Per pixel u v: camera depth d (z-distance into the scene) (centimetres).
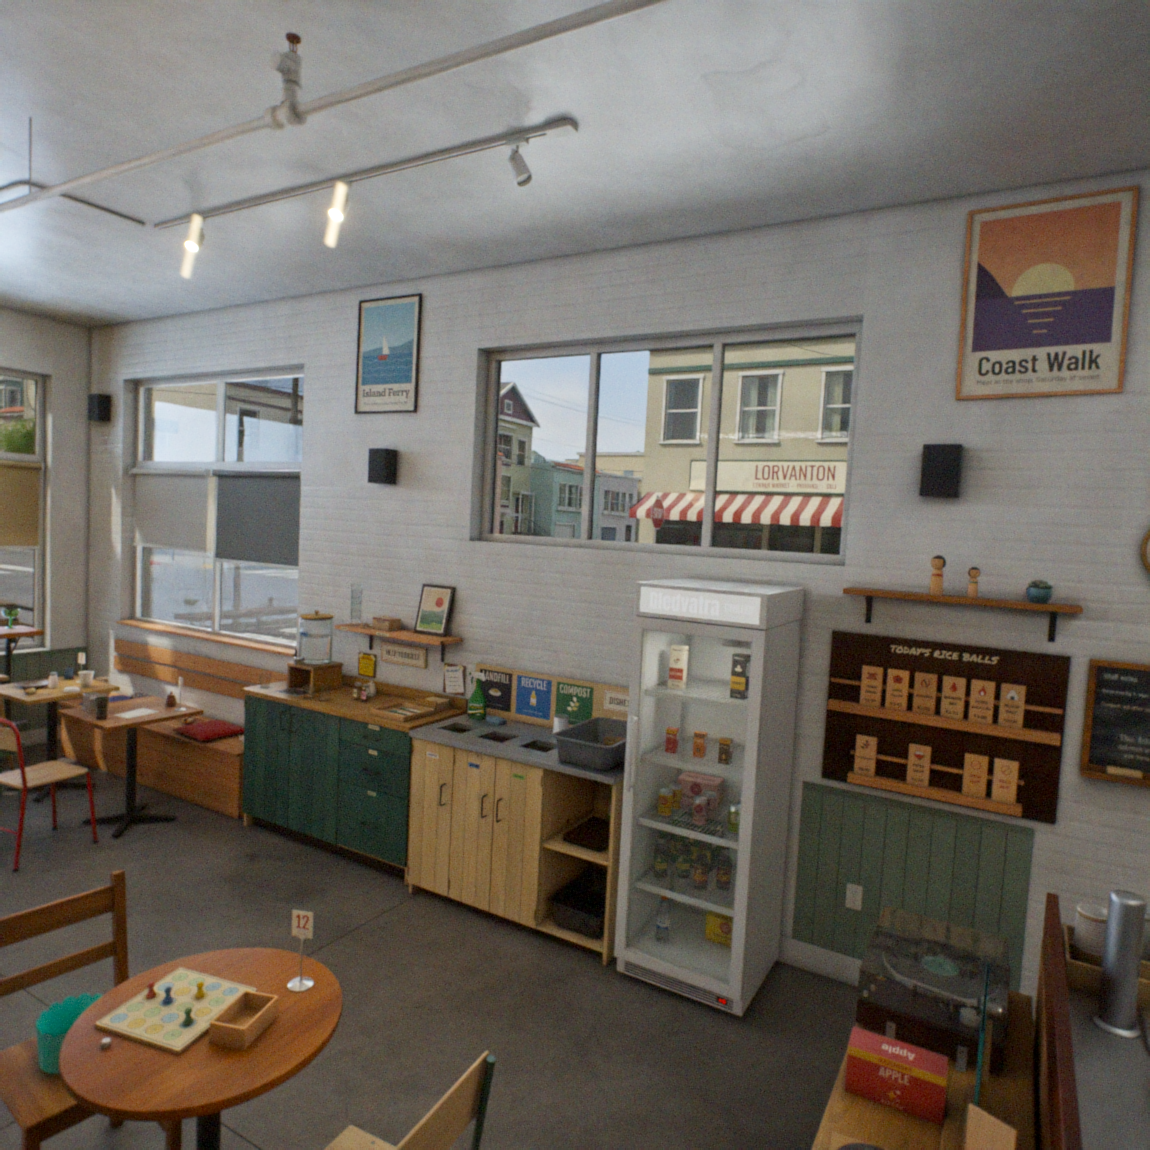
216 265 474.1
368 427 503.5
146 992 208.2
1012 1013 217.8
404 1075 286.3
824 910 365.2
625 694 412.6
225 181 351.6
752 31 227.8
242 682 574.5
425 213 376.4
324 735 461.4
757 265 372.8
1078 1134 134.0
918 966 219.6
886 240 343.6
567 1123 267.4
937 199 331.9
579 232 390.3
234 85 271.5
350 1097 274.1
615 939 352.3
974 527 329.5
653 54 241.3
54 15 237.4
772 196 337.4
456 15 227.4
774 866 355.8
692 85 256.9
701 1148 259.6
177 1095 173.9
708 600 325.6
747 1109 278.3
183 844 472.0
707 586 335.9
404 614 492.5
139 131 308.6
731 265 379.2
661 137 291.9
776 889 362.3
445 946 374.3
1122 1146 151.4
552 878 392.1
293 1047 191.5
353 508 512.3
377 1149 197.6
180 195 370.0
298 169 335.4
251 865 448.8
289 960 228.6
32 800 528.3
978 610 329.6
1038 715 318.5
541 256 428.1
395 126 294.1
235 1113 264.1
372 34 238.7
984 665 327.8
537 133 290.2
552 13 224.5
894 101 260.0
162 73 266.3
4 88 281.6
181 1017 198.7
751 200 342.6
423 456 480.9
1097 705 308.7
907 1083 177.0
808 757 367.4
